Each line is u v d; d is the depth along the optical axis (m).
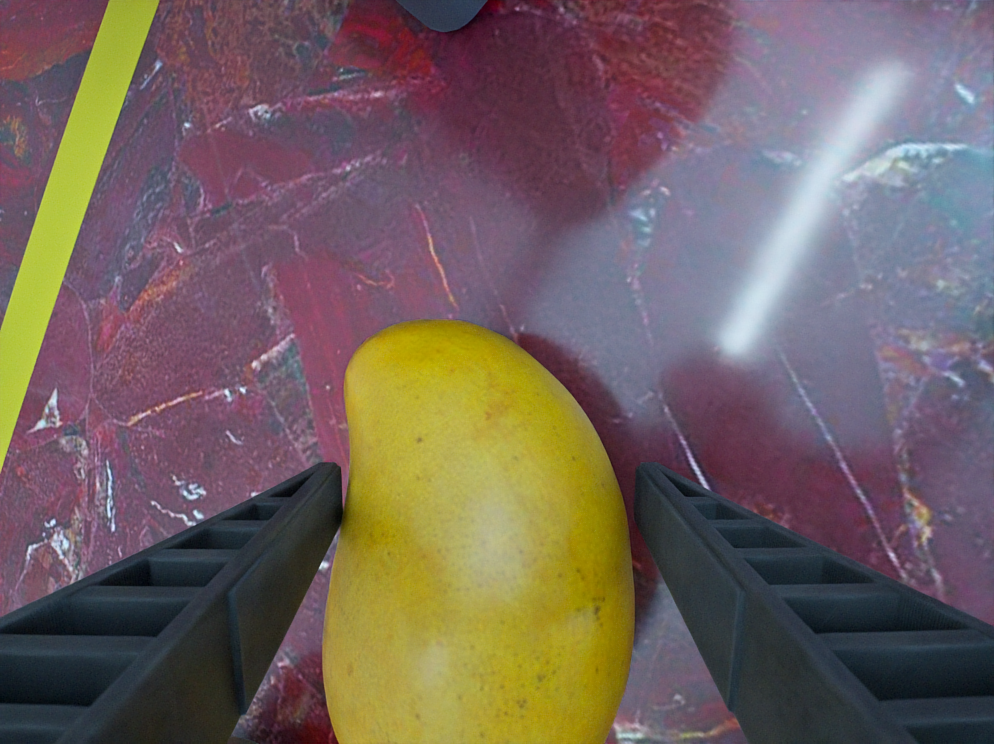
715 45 0.153
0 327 0.245
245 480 0.204
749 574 0.084
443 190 0.178
